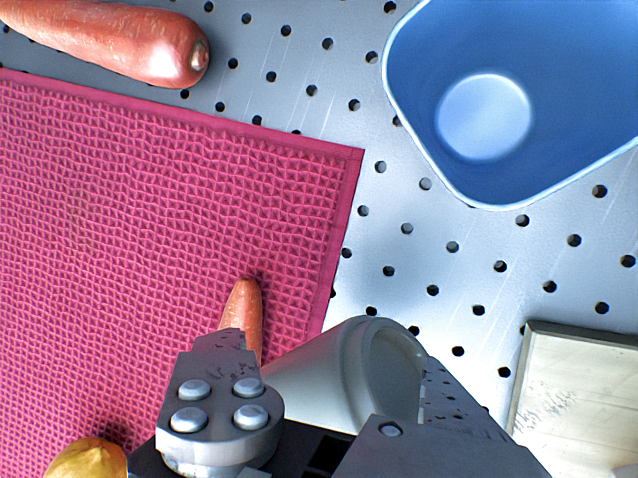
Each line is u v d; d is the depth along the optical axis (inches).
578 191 7.74
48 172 11.25
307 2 8.74
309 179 9.12
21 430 13.00
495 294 8.42
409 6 8.17
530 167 5.90
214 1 9.33
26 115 11.22
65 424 12.37
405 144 8.55
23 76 11.07
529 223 8.06
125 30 8.25
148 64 8.32
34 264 11.86
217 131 9.61
